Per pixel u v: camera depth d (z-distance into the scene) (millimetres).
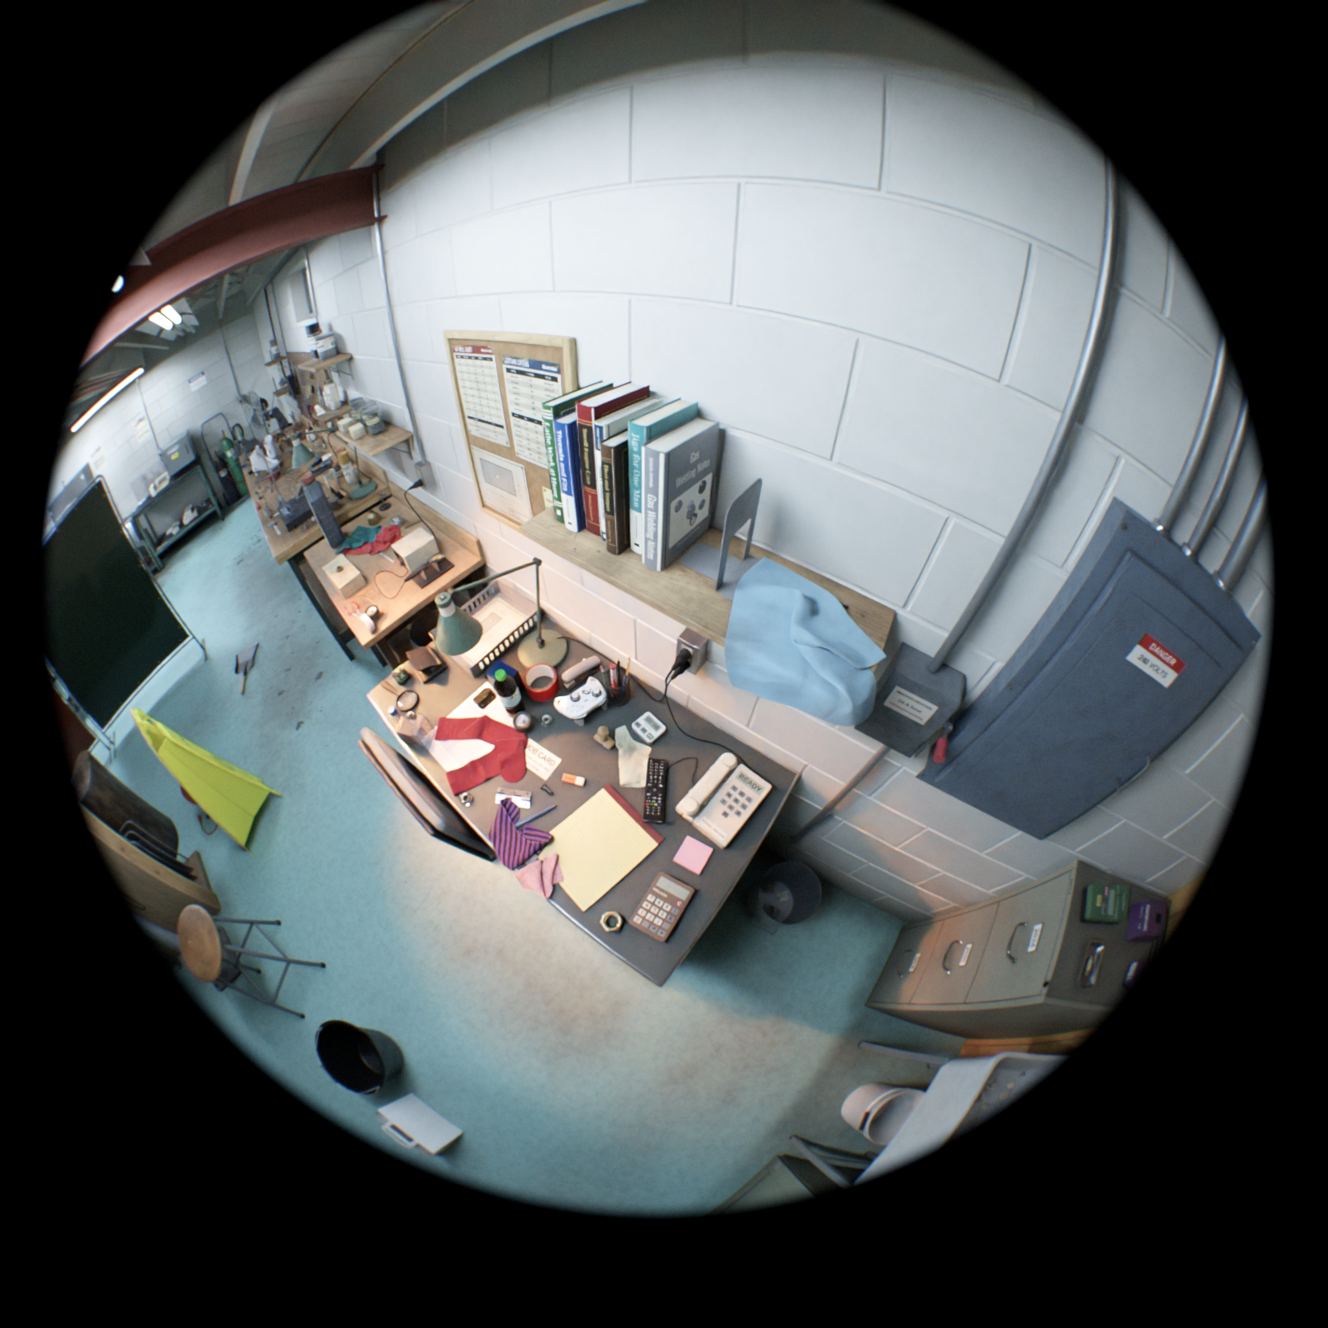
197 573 2798
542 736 1211
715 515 831
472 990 1105
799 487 682
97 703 1128
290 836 1407
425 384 1238
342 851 1430
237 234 517
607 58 351
